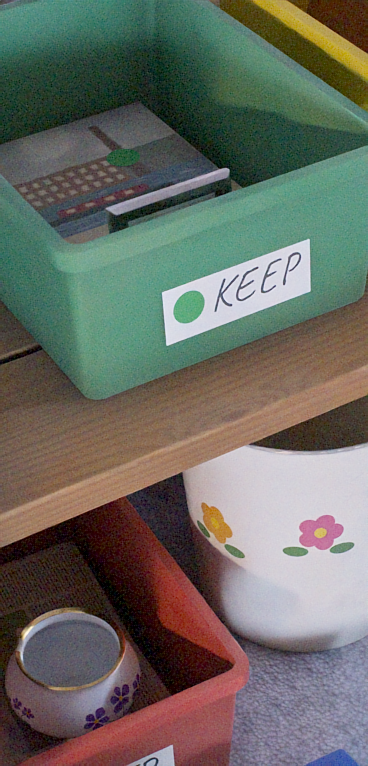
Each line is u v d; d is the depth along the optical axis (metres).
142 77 1.387
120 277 1.050
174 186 1.085
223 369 1.136
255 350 1.152
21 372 1.141
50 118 1.360
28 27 1.305
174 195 1.082
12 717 1.386
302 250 1.125
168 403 1.108
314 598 1.418
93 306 1.053
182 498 1.644
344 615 1.444
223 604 1.478
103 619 1.365
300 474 1.306
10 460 1.067
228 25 1.253
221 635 1.310
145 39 1.369
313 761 1.306
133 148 1.326
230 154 1.312
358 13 1.356
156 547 1.392
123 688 1.331
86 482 1.049
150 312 1.084
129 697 1.336
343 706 1.424
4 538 1.037
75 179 1.290
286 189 1.070
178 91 1.359
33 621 1.363
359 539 1.376
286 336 1.164
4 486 1.047
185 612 1.358
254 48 1.227
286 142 1.228
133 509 1.431
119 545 1.464
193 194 1.090
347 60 1.214
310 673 1.455
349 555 1.386
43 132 1.352
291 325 1.170
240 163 1.302
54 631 1.402
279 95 1.216
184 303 1.094
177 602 1.369
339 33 1.359
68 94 1.357
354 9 1.353
